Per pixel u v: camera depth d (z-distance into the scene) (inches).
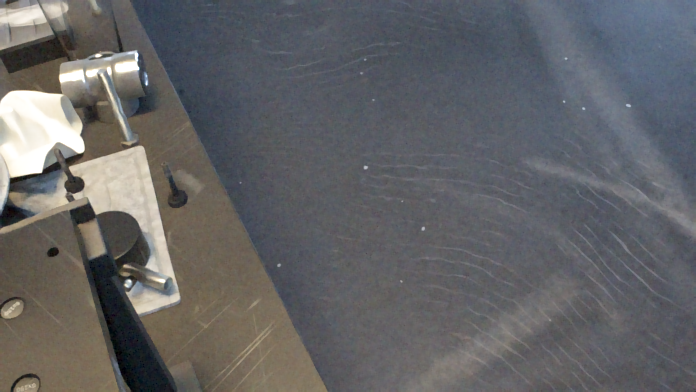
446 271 61.07
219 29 89.36
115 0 33.28
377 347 56.21
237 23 90.09
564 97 76.50
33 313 11.68
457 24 87.30
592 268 60.44
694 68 79.05
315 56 84.07
